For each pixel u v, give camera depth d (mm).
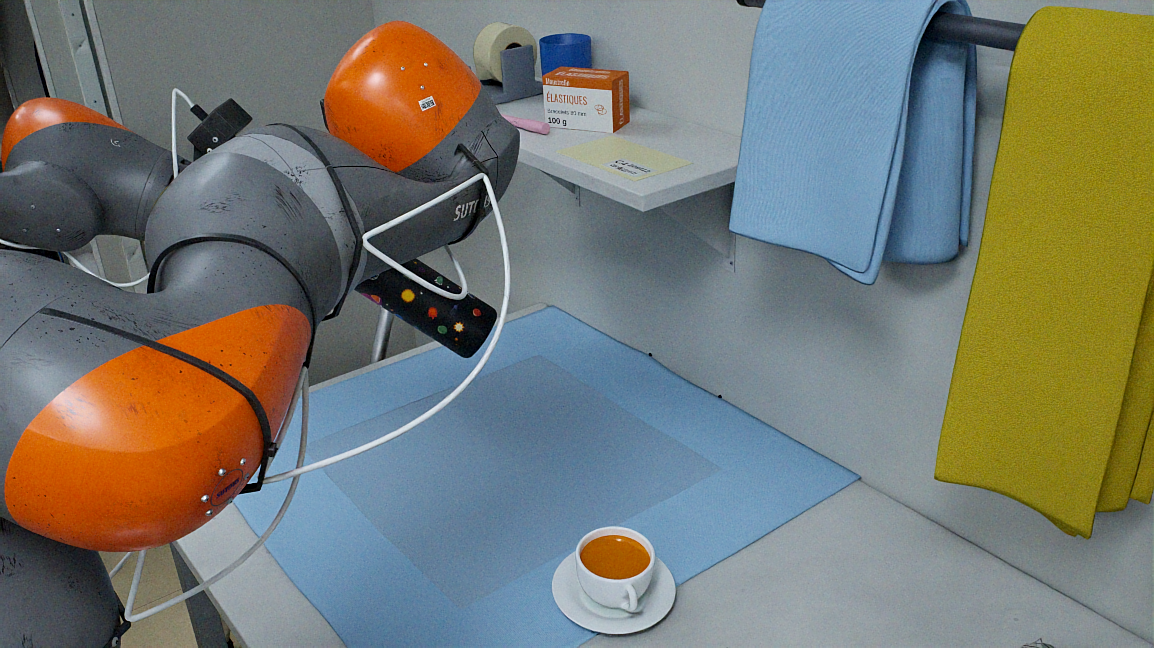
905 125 1051
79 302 555
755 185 1205
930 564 1320
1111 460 1056
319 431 1656
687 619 1253
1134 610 1199
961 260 1240
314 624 1273
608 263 1829
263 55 2134
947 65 1082
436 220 801
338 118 835
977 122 1166
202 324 581
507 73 1662
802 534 1383
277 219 663
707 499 1456
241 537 1429
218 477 561
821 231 1158
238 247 635
